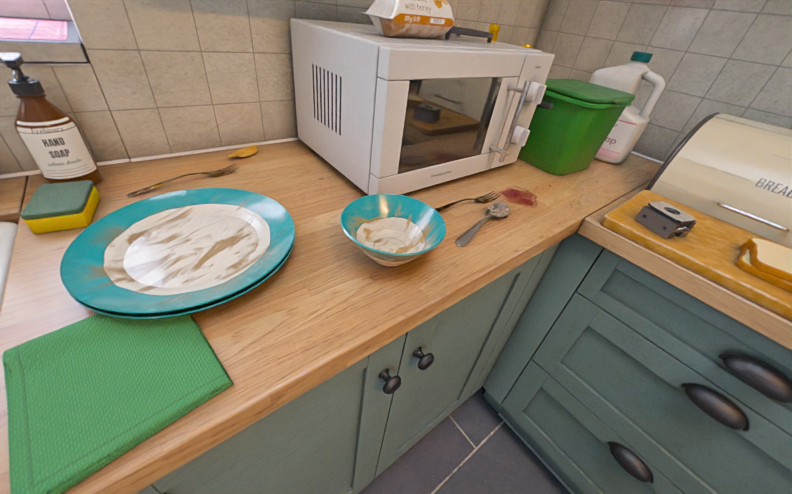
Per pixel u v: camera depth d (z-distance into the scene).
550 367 0.880
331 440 0.555
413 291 0.441
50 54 0.502
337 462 0.639
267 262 0.415
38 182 0.549
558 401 0.893
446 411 0.995
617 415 0.764
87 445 0.253
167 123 0.648
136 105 0.604
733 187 0.682
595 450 0.852
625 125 0.897
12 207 0.489
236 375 0.320
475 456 1.096
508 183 0.764
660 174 0.765
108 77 0.560
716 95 0.883
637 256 0.612
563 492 1.040
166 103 0.630
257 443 0.406
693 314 0.593
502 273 0.542
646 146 1.039
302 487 0.593
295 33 0.656
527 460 1.104
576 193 0.762
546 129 0.811
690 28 0.885
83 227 0.470
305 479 0.580
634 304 0.669
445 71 0.530
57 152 0.500
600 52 1.063
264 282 0.424
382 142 0.530
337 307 0.404
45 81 0.519
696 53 0.889
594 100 0.703
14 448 0.246
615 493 0.842
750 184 0.666
